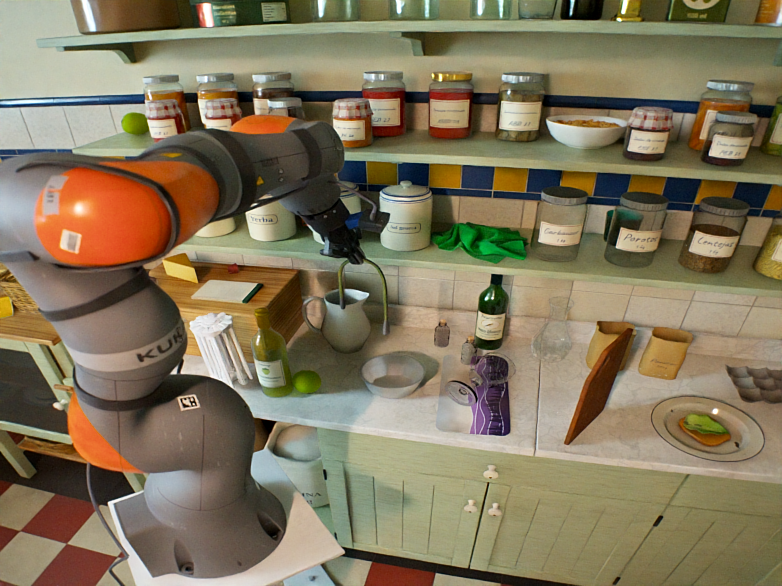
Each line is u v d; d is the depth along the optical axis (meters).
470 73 1.094
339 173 1.398
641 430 1.205
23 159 0.494
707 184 1.197
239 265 1.590
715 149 0.948
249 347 1.413
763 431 1.181
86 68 1.365
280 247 1.301
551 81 1.145
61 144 1.531
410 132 1.245
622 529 1.318
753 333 1.412
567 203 1.103
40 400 1.619
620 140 1.157
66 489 2.025
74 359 0.622
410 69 1.197
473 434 1.217
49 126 1.500
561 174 1.269
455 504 1.401
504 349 1.515
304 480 1.710
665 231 1.294
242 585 0.875
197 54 1.280
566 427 1.225
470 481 1.309
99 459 0.719
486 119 1.225
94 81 1.385
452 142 1.144
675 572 1.398
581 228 1.146
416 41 1.109
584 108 1.160
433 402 1.321
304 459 1.698
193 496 0.808
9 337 1.410
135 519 0.845
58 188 0.458
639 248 1.119
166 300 0.631
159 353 0.624
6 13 1.310
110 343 0.585
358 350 1.524
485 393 1.340
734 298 1.361
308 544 0.950
